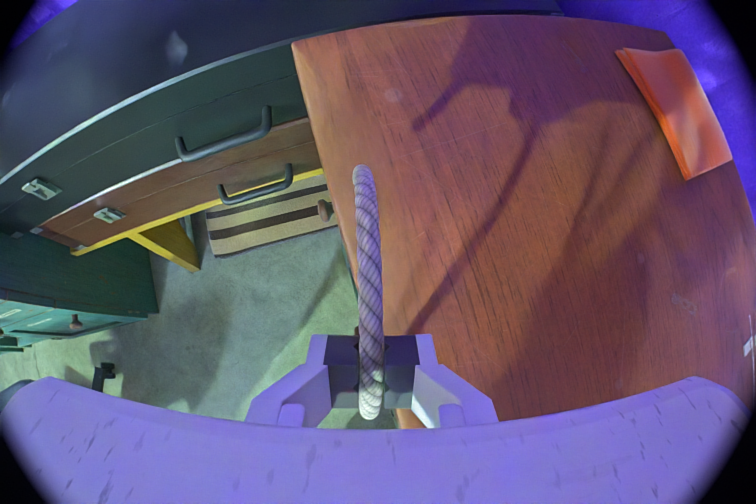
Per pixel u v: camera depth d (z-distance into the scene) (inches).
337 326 38.72
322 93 9.15
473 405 3.27
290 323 38.50
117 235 22.24
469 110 9.28
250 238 38.54
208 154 15.01
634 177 9.27
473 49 9.76
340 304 39.20
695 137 9.69
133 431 2.35
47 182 12.75
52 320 23.47
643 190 9.20
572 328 8.25
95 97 11.28
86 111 11.13
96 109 11.16
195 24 12.11
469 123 9.19
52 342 35.50
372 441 2.58
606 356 8.13
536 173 9.02
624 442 2.21
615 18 14.99
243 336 37.91
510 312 8.26
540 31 10.21
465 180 8.85
